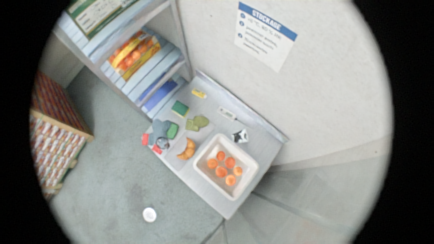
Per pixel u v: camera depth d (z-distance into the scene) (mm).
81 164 1820
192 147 943
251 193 1577
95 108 2044
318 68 437
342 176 497
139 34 916
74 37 532
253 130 1004
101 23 498
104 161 1828
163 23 894
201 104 1064
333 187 510
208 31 687
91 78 2200
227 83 961
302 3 320
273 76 627
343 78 389
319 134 672
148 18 587
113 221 1614
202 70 1060
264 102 829
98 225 1592
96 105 2057
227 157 960
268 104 817
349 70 355
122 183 1749
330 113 531
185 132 1014
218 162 953
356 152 496
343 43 315
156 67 950
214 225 1600
